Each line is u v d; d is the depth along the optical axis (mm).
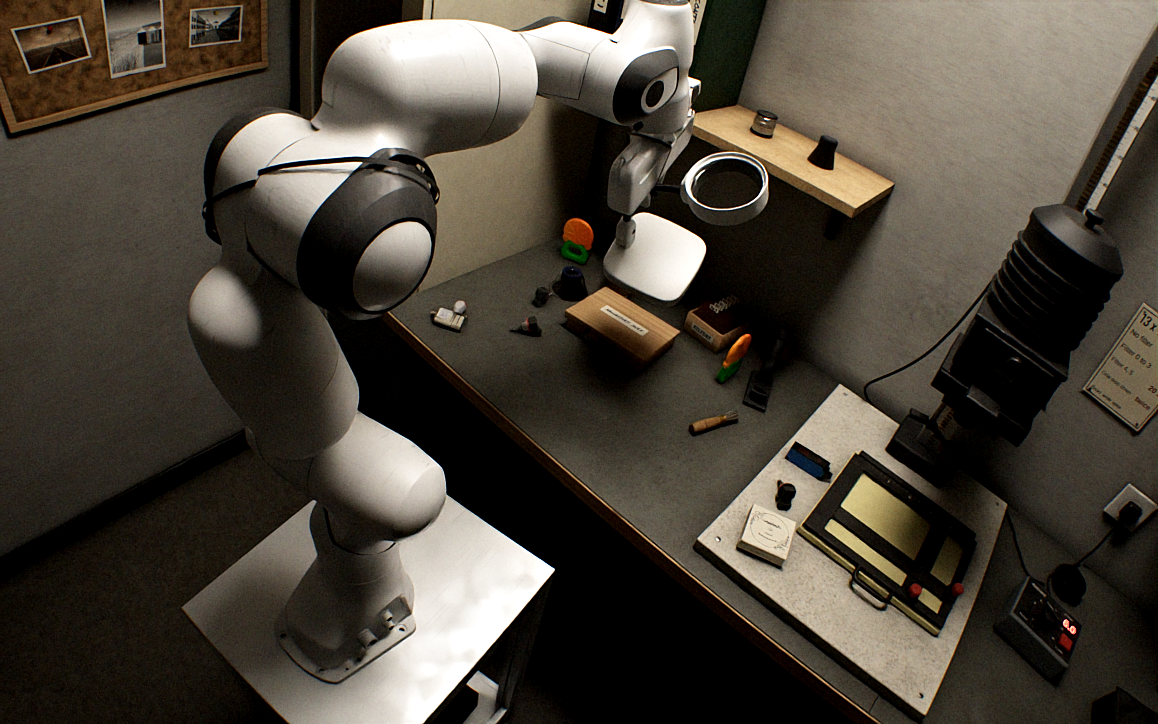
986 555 986
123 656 1322
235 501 1795
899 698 762
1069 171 829
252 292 405
